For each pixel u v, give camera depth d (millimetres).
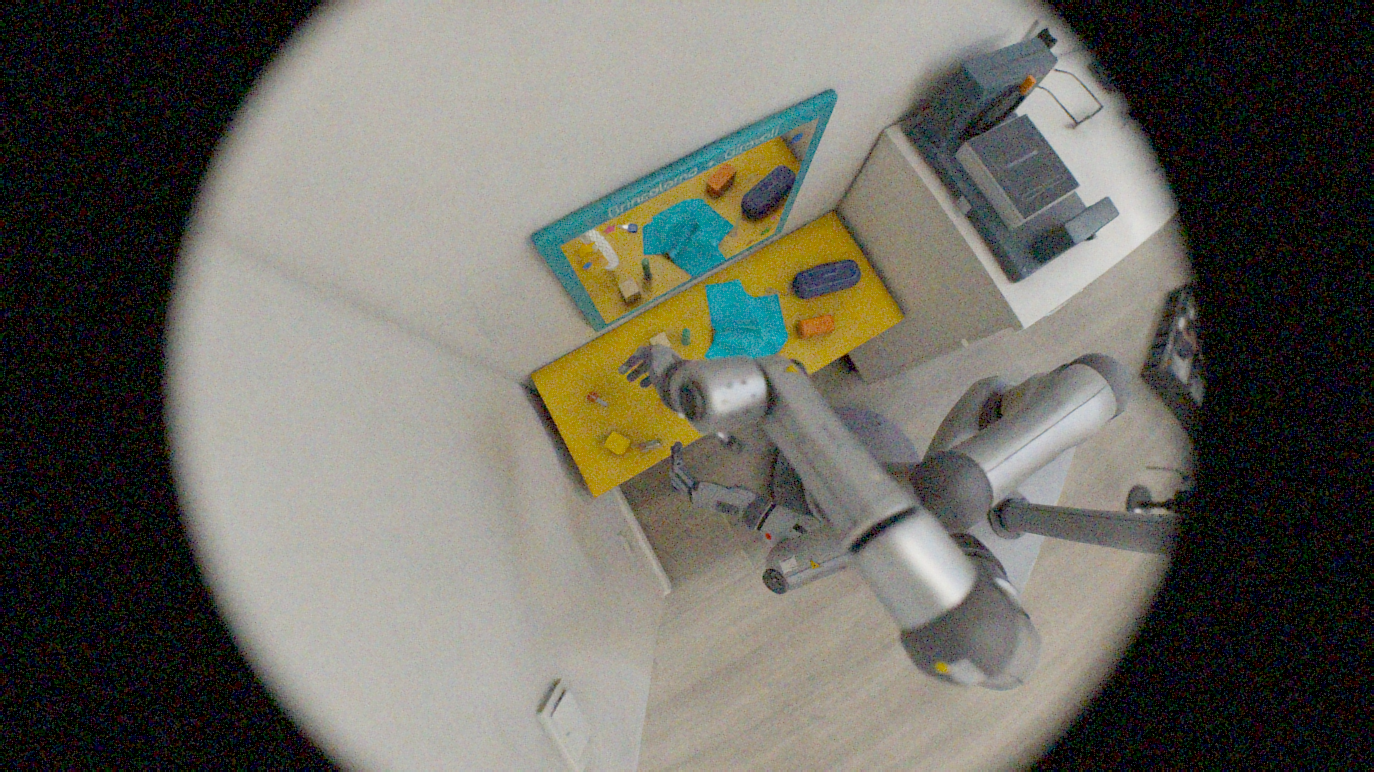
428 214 471
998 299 823
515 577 570
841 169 956
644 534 1559
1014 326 817
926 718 1440
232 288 329
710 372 437
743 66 515
